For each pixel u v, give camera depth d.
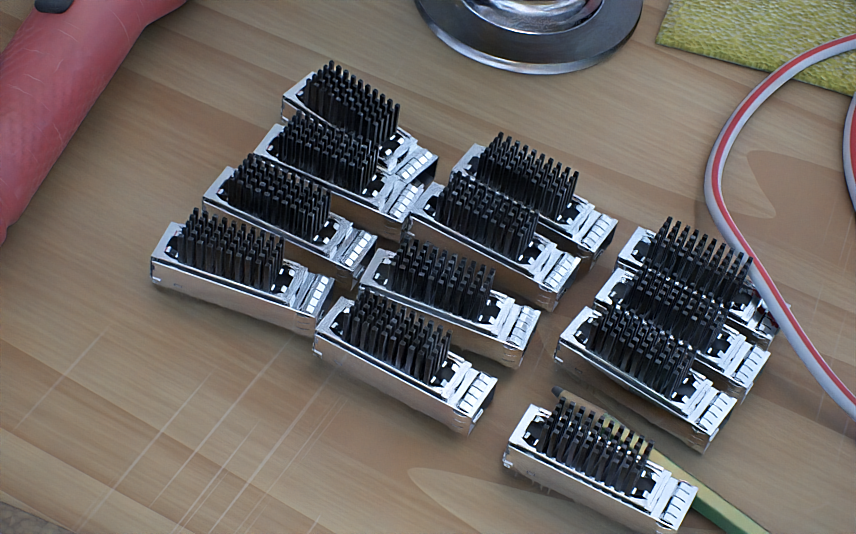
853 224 0.537
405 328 0.463
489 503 0.461
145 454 0.460
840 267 0.525
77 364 0.475
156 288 0.492
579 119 0.552
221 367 0.479
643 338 0.473
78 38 0.507
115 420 0.465
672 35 0.577
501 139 0.510
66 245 0.500
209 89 0.543
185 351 0.481
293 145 0.505
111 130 0.528
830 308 0.515
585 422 0.450
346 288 0.495
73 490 0.451
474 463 0.469
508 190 0.512
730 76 0.571
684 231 0.493
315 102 0.519
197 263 0.479
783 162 0.550
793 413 0.490
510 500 0.463
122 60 0.526
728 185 0.541
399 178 0.509
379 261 0.489
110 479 0.454
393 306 0.467
